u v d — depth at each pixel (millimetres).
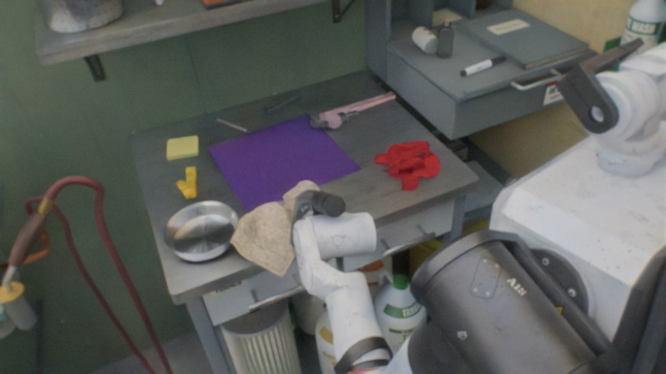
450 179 1183
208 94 1433
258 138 1341
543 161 1656
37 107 1259
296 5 1138
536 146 1664
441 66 1304
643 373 441
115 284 1676
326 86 1538
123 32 1016
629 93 438
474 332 405
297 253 806
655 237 440
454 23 1496
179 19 1047
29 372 1734
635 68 467
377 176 1206
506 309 400
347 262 1175
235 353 1342
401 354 517
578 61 1295
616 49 471
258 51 1423
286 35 1432
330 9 1444
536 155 1678
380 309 1493
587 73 452
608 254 444
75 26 1010
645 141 485
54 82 1242
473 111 1253
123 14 1077
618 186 500
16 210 1387
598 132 464
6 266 1236
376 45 1491
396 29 1487
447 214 1234
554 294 450
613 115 444
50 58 986
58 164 1364
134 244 1617
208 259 1037
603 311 456
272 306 1306
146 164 1292
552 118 1557
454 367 436
